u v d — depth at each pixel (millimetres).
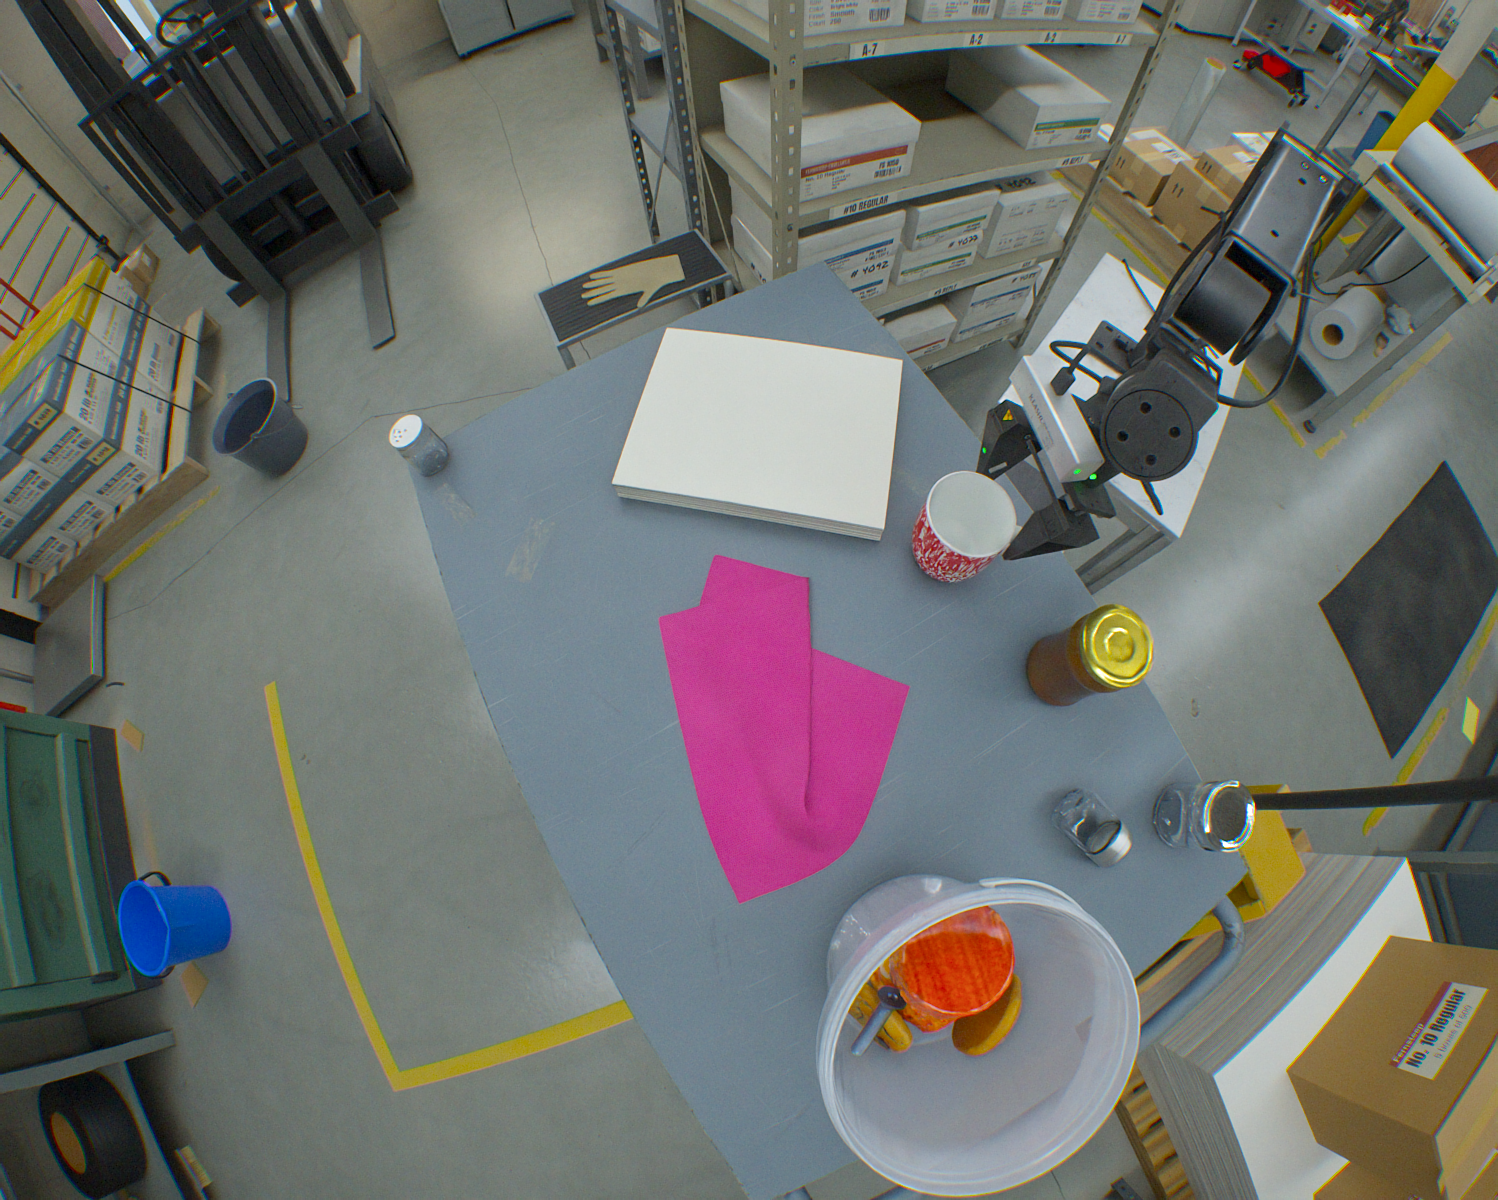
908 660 537
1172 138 1901
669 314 1760
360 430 1687
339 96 1502
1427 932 638
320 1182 921
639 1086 1071
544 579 578
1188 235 1645
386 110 2009
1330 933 717
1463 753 1141
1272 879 767
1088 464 326
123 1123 723
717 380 612
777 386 606
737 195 1102
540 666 549
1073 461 327
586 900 477
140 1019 1042
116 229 2434
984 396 1615
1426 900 887
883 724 518
